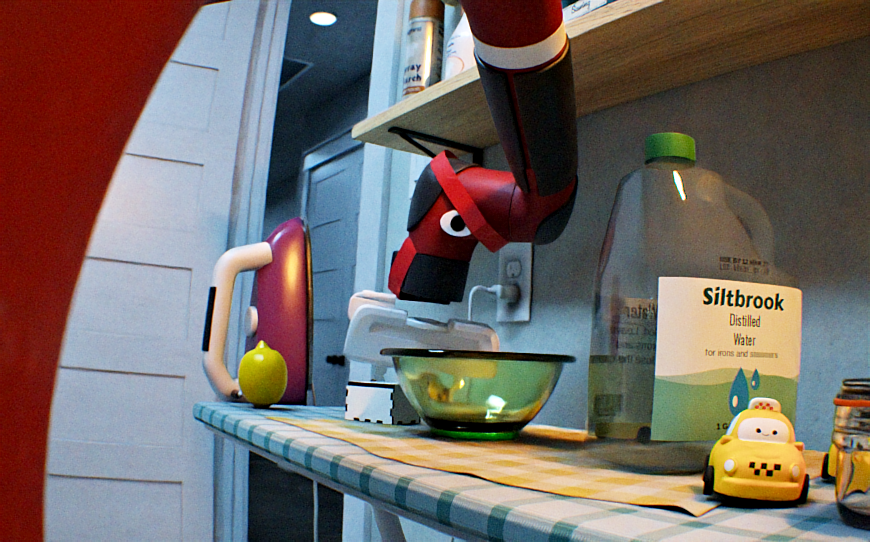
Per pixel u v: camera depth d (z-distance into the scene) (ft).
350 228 16.366
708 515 1.012
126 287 7.170
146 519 7.059
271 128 8.372
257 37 8.278
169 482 7.256
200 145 7.688
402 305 4.513
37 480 0.345
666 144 1.674
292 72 16.510
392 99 4.860
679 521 0.980
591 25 2.379
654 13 2.189
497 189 2.759
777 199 2.372
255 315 3.174
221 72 7.855
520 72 2.011
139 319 7.230
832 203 2.165
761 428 1.111
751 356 1.446
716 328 1.440
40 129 0.280
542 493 1.237
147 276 7.310
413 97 3.381
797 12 1.984
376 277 4.708
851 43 2.089
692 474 1.434
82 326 6.866
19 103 0.262
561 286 3.330
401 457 1.612
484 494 1.213
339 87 17.486
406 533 4.199
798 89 2.300
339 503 14.472
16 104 0.260
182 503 7.286
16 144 0.266
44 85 0.274
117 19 0.314
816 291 2.199
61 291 0.346
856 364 2.027
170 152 7.489
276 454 1.932
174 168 7.538
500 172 2.833
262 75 8.264
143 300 7.269
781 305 1.475
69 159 0.312
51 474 6.515
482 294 3.836
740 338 1.445
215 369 3.060
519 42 1.912
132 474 7.005
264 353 2.697
